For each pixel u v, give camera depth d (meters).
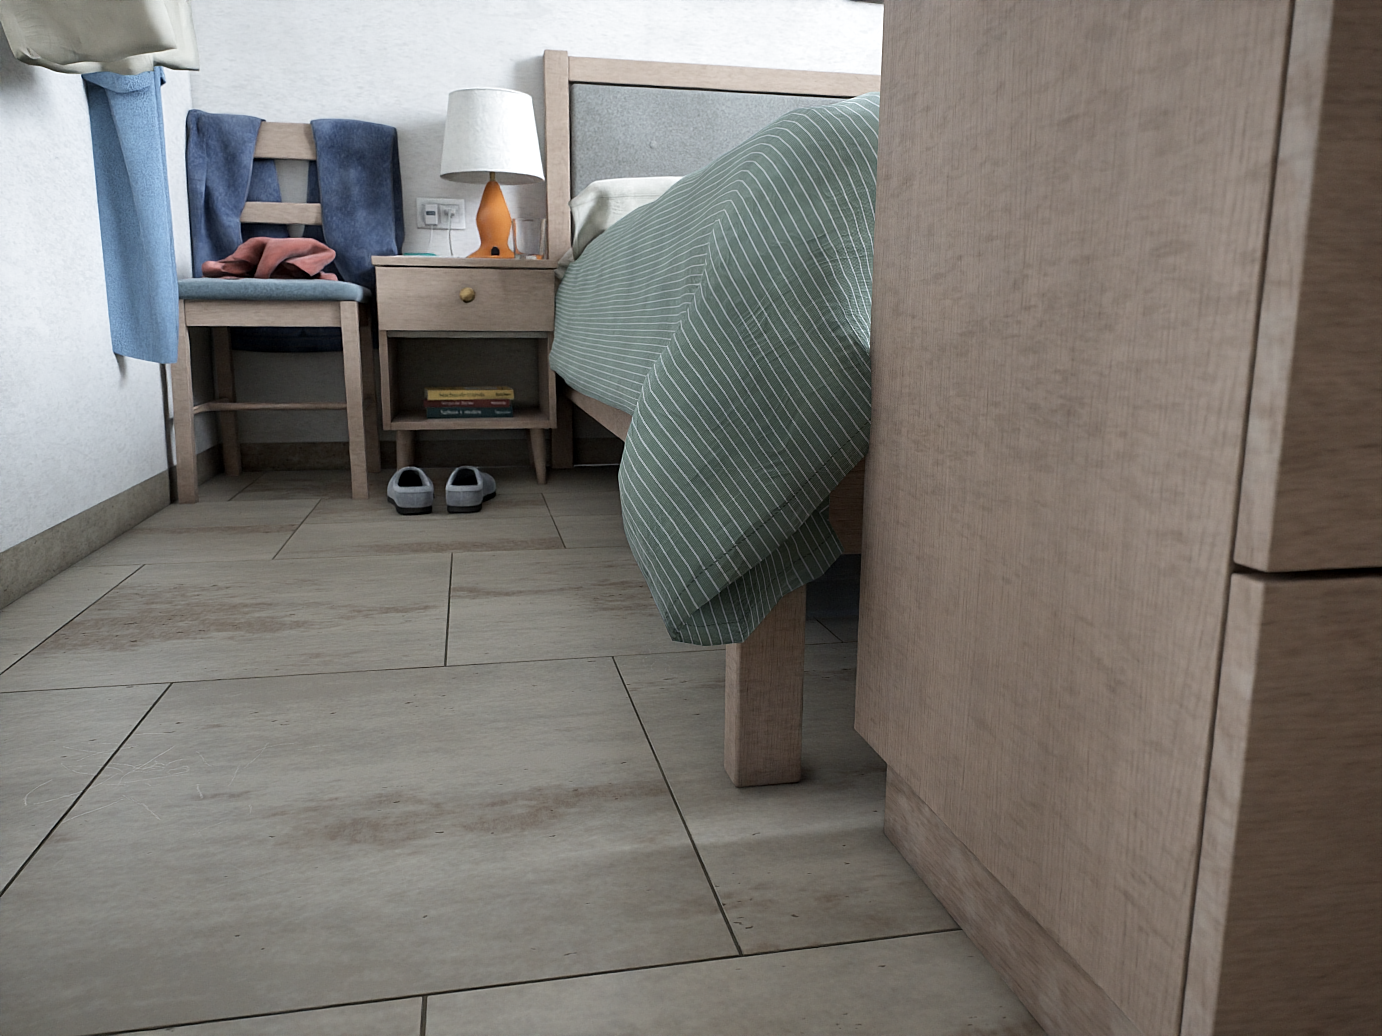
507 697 1.087
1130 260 0.451
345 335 2.215
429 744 0.965
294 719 1.022
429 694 1.094
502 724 1.014
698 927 0.677
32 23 1.365
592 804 0.848
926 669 0.670
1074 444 0.498
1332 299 0.366
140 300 1.879
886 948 0.656
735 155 0.989
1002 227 0.557
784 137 0.855
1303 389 0.371
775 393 0.747
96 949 0.648
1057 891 0.525
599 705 1.066
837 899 0.711
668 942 0.660
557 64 2.580
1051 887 0.530
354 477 2.264
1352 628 0.395
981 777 0.601
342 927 0.674
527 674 1.158
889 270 0.708
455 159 2.411
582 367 1.659
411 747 0.958
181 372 2.158
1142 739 0.454
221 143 2.451
